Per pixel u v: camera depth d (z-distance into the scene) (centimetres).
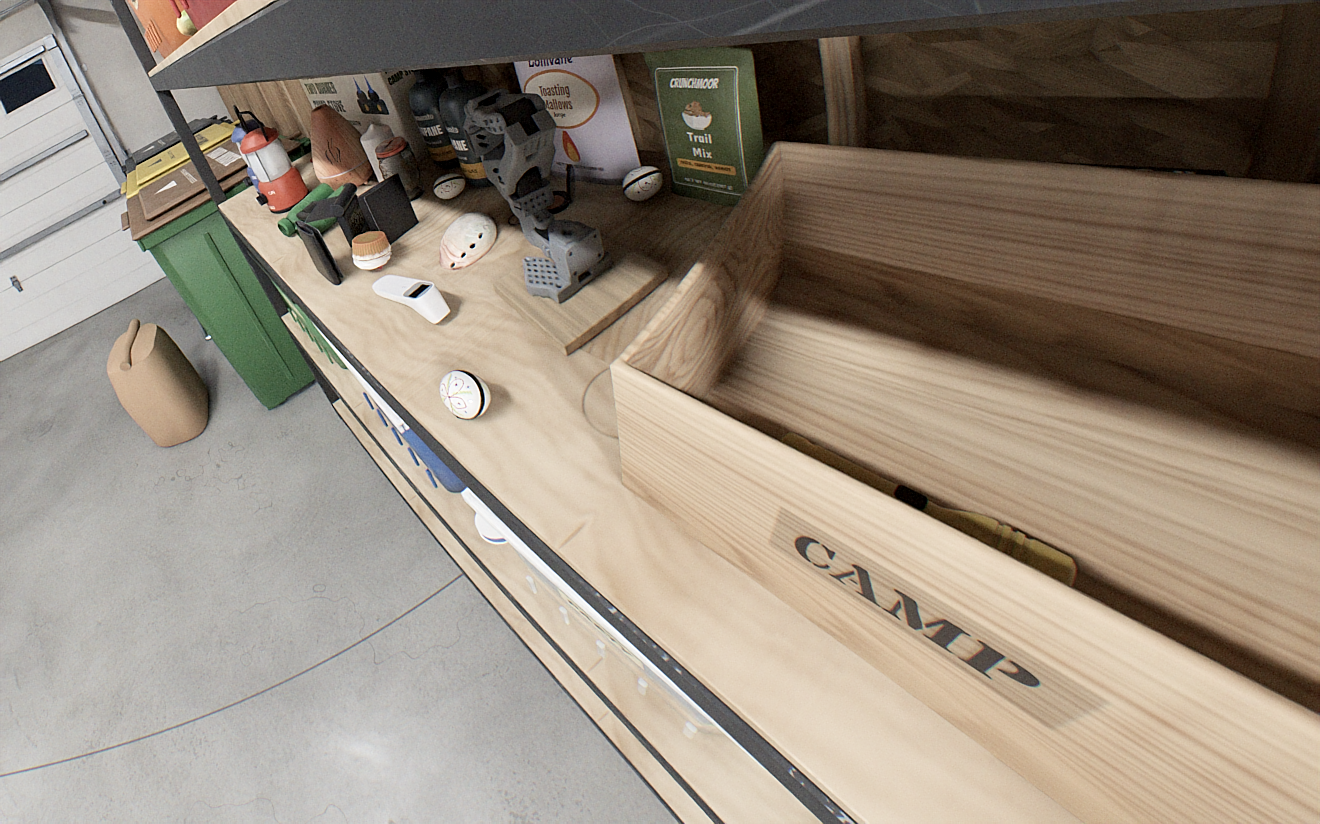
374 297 67.4
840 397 16.5
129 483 164.2
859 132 31.9
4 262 338.1
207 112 385.7
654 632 13.3
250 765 49.4
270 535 118.8
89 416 223.1
